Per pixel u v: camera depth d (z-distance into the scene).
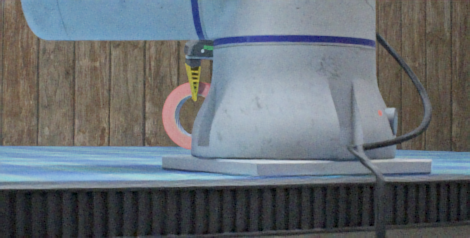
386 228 0.994
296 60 1.034
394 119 1.077
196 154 1.077
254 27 1.046
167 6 1.068
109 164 1.263
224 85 1.071
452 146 2.084
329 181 0.981
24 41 2.214
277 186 0.940
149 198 0.889
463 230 1.090
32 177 0.927
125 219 0.875
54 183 0.879
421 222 1.015
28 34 2.218
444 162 1.433
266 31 1.040
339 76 1.043
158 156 1.615
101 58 2.294
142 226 0.882
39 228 0.841
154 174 1.021
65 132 2.255
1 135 2.190
